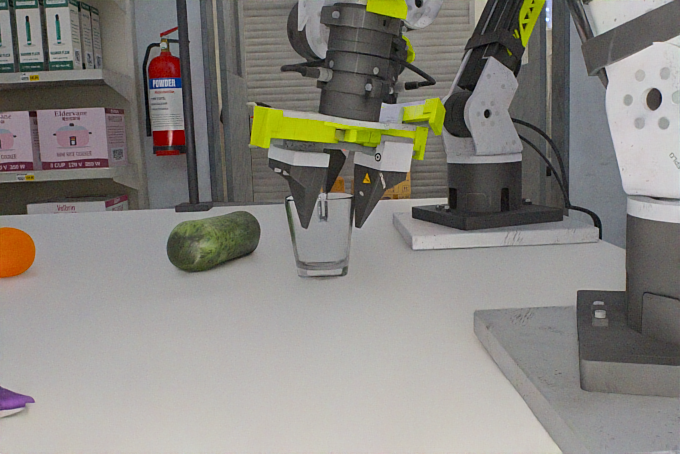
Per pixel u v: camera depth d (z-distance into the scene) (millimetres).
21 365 447
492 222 827
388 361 430
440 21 7220
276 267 734
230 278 688
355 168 679
